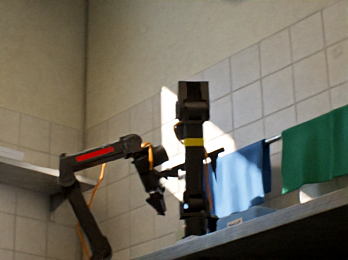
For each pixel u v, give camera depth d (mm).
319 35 3174
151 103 3834
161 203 3068
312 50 3183
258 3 3466
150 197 3047
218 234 2357
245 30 3487
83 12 4401
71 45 4288
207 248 2378
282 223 2194
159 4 3967
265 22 3410
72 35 4311
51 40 4219
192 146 2556
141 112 3873
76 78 4246
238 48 3493
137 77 3960
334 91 3057
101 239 2974
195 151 2554
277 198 3141
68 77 4216
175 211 3543
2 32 4050
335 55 3093
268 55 3352
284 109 3222
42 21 4218
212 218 2623
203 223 2487
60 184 3031
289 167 3001
